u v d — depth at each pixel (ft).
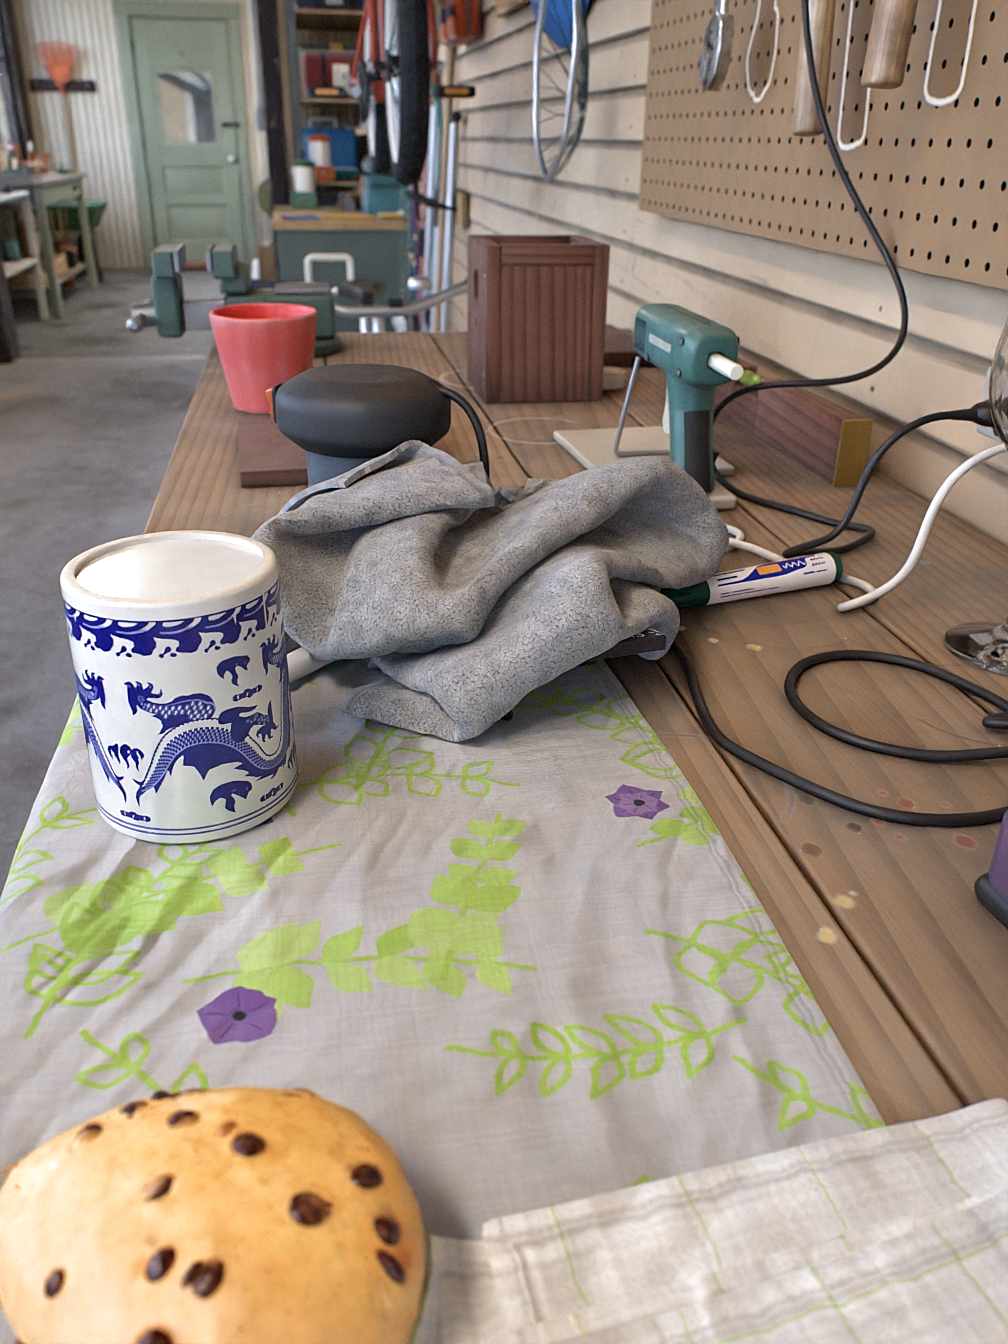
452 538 1.911
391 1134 1.012
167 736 1.340
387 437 2.000
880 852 1.434
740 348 4.117
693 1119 1.033
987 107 2.392
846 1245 0.905
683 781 1.576
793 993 1.187
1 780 6.986
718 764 1.627
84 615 1.295
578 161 6.219
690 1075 1.081
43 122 30.739
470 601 1.650
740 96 3.692
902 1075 1.090
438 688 1.624
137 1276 0.731
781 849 1.434
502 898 1.328
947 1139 1.004
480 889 1.343
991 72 2.371
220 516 2.650
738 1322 0.841
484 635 1.700
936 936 1.283
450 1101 1.048
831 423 2.939
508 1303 0.858
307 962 1.221
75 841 1.415
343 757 1.624
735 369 2.439
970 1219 0.921
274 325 3.444
